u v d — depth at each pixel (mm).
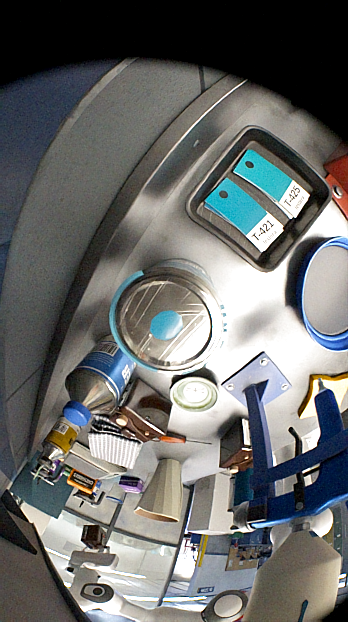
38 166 51
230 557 2668
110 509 1937
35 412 440
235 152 95
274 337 246
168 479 493
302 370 254
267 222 147
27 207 71
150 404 364
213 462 508
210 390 340
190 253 222
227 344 286
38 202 73
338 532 1546
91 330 357
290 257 167
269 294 213
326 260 137
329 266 139
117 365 289
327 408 139
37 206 75
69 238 132
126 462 515
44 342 250
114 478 859
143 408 349
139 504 443
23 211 72
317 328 201
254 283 213
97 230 159
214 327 150
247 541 2660
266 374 283
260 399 279
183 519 2238
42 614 60
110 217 142
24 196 63
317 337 202
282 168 86
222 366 313
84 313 259
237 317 253
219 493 1972
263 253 180
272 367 271
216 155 115
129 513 2002
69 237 131
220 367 315
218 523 1658
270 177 102
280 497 134
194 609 2572
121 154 80
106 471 674
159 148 84
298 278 174
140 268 258
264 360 267
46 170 56
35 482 972
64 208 96
